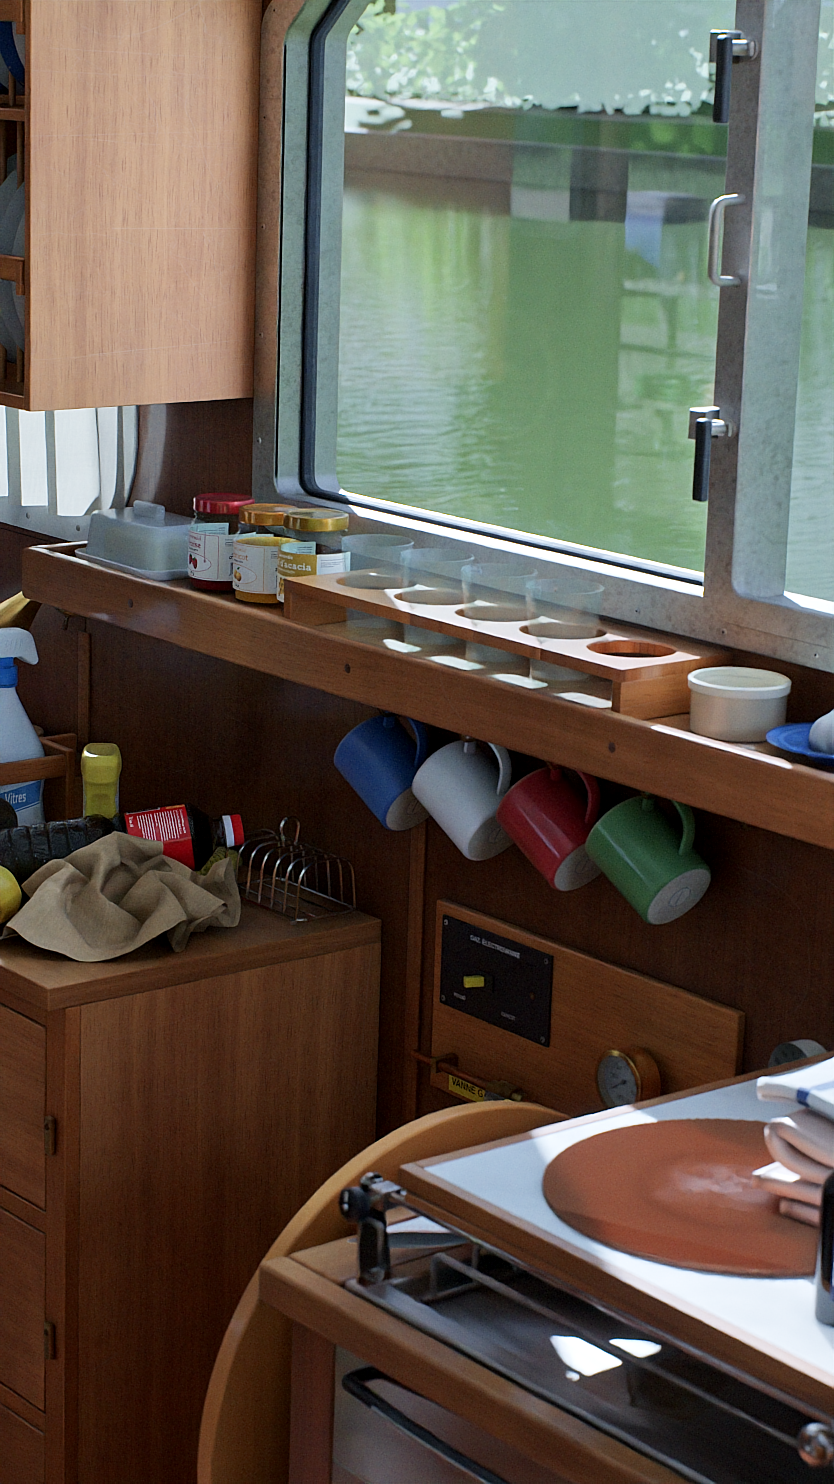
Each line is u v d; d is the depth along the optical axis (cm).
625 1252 204.7
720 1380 212.8
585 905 290.3
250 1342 235.5
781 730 254.4
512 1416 205.5
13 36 302.5
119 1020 296.4
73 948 299.7
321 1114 316.1
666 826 272.1
